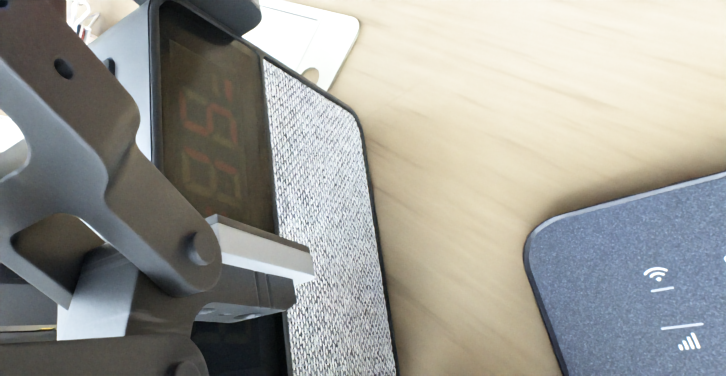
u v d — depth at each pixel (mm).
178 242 65
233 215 114
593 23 142
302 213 140
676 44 129
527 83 152
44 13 51
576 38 145
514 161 151
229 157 118
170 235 64
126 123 56
